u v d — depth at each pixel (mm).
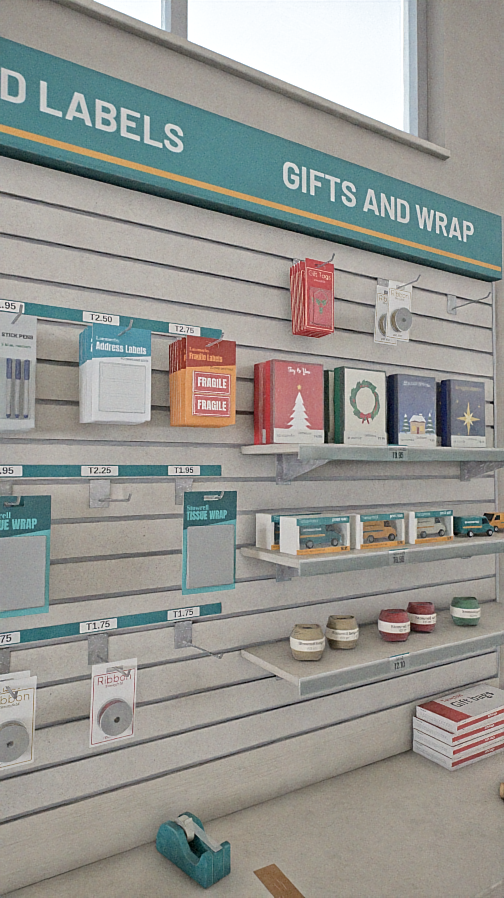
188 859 1114
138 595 1217
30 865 1092
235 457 1348
